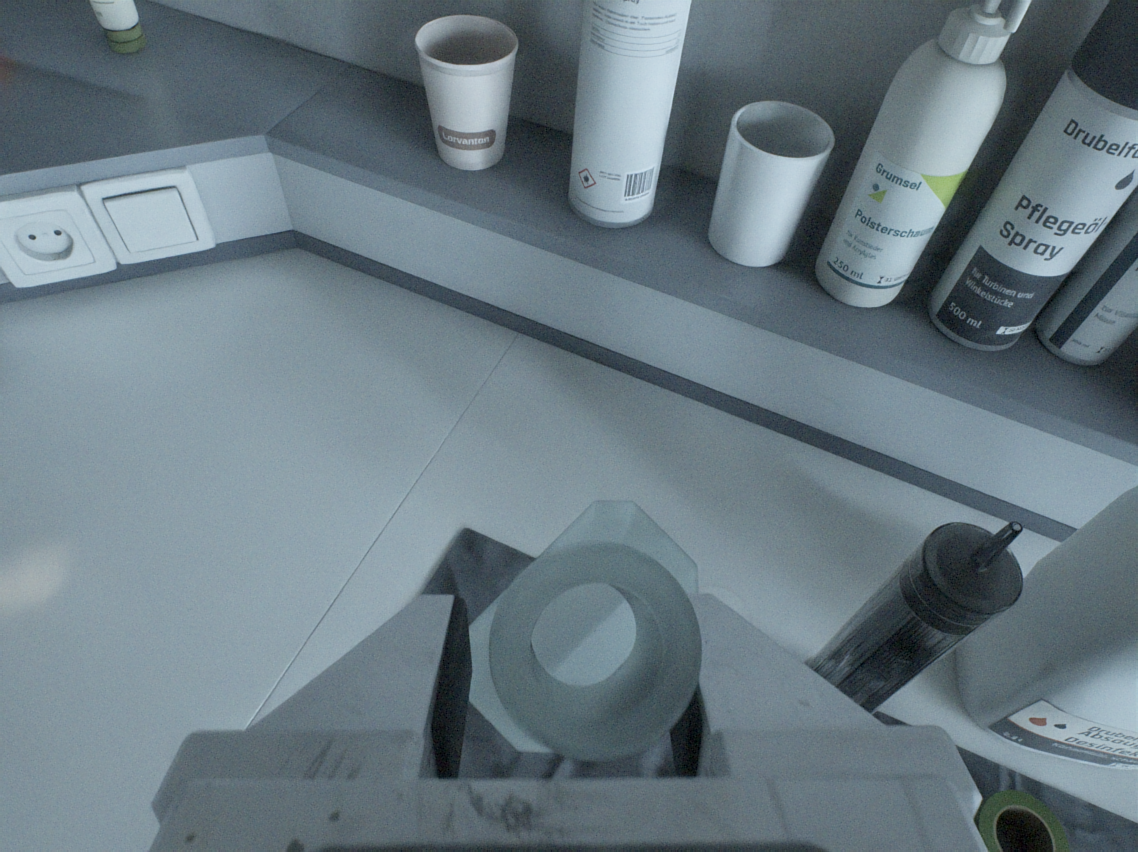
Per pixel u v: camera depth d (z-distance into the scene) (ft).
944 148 1.407
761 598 1.751
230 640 1.612
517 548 1.784
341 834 0.225
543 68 1.984
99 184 1.929
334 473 1.868
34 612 1.617
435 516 1.818
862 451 1.947
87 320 2.100
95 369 2.004
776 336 1.795
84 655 1.572
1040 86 1.537
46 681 1.536
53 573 1.670
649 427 2.014
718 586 1.761
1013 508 1.871
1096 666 1.269
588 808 0.232
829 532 1.865
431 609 0.407
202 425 1.924
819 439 1.981
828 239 1.721
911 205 1.512
